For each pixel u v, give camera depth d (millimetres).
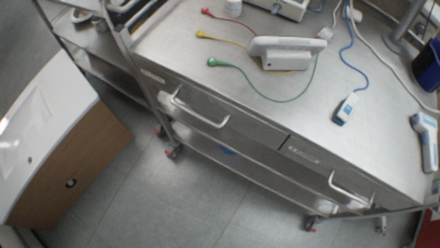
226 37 496
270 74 458
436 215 759
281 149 510
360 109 431
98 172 1181
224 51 480
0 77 1517
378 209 538
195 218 1123
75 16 962
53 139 764
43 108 875
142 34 503
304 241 1065
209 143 1005
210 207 1148
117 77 1199
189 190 1182
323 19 537
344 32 522
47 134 772
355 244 1033
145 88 650
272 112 425
